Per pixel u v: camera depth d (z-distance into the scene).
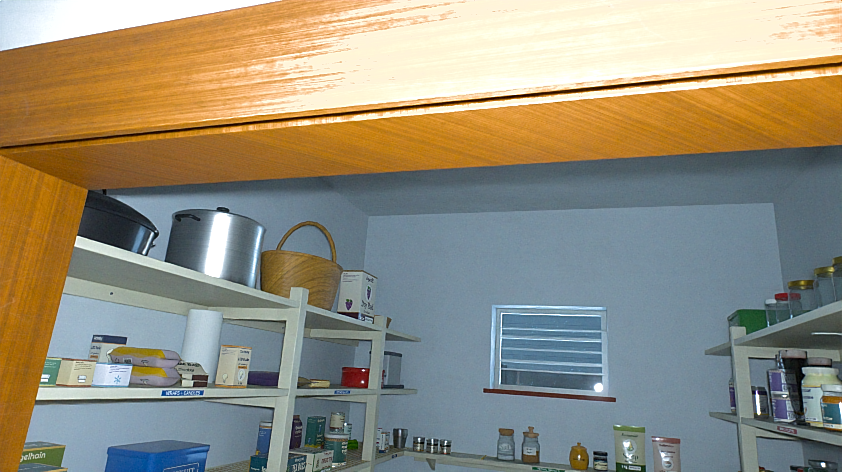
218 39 0.543
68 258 0.793
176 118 0.530
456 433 2.777
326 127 0.559
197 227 1.519
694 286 2.626
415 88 0.453
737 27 0.383
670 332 2.601
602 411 2.596
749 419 1.807
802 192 2.254
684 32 0.394
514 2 0.446
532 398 2.711
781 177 2.321
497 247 2.989
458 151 0.595
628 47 0.404
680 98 0.459
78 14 0.737
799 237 2.298
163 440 1.644
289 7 0.525
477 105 0.501
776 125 0.493
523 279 2.894
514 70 0.428
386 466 2.840
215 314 1.741
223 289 1.432
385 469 2.837
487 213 3.063
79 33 0.724
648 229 2.767
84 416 1.442
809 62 0.367
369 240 3.248
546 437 2.641
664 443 2.378
